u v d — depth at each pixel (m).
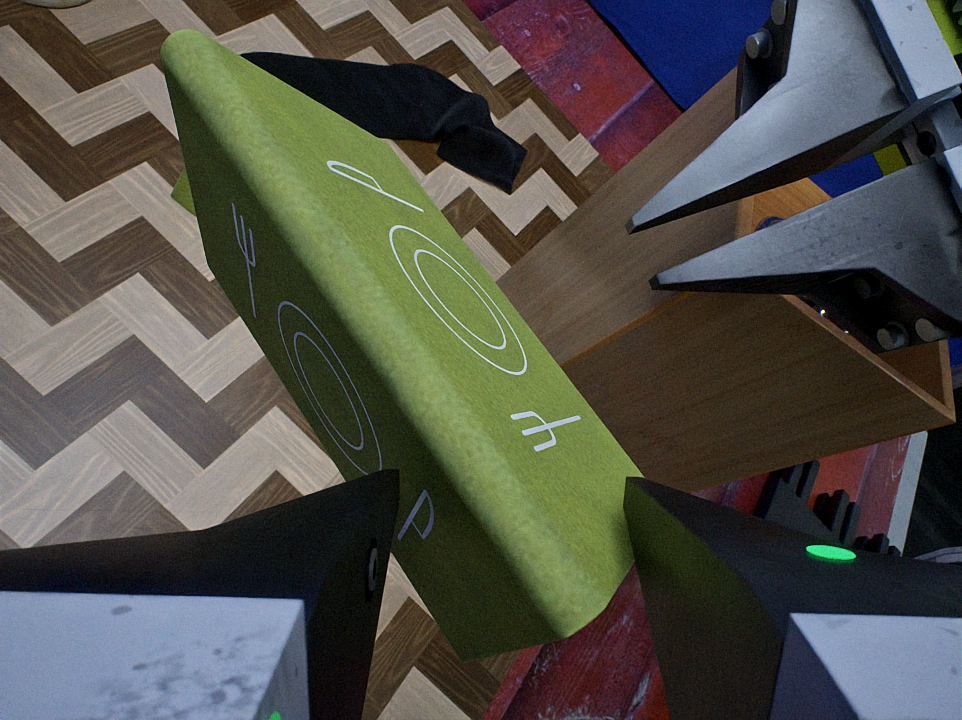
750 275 0.145
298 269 0.111
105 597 0.054
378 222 0.128
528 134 0.650
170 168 0.454
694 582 0.079
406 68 0.595
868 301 0.166
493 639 0.120
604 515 0.116
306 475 0.427
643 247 0.308
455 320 0.124
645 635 0.518
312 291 0.111
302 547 0.070
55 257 0.398
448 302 0.128
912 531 2.094
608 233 0.354
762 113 0.145
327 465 0.436
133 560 0.064
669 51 0.780
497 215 0.591
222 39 0.511
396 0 0.623
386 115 0.563
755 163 0.145
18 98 0.419
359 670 0.083
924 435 0.836
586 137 0.699
